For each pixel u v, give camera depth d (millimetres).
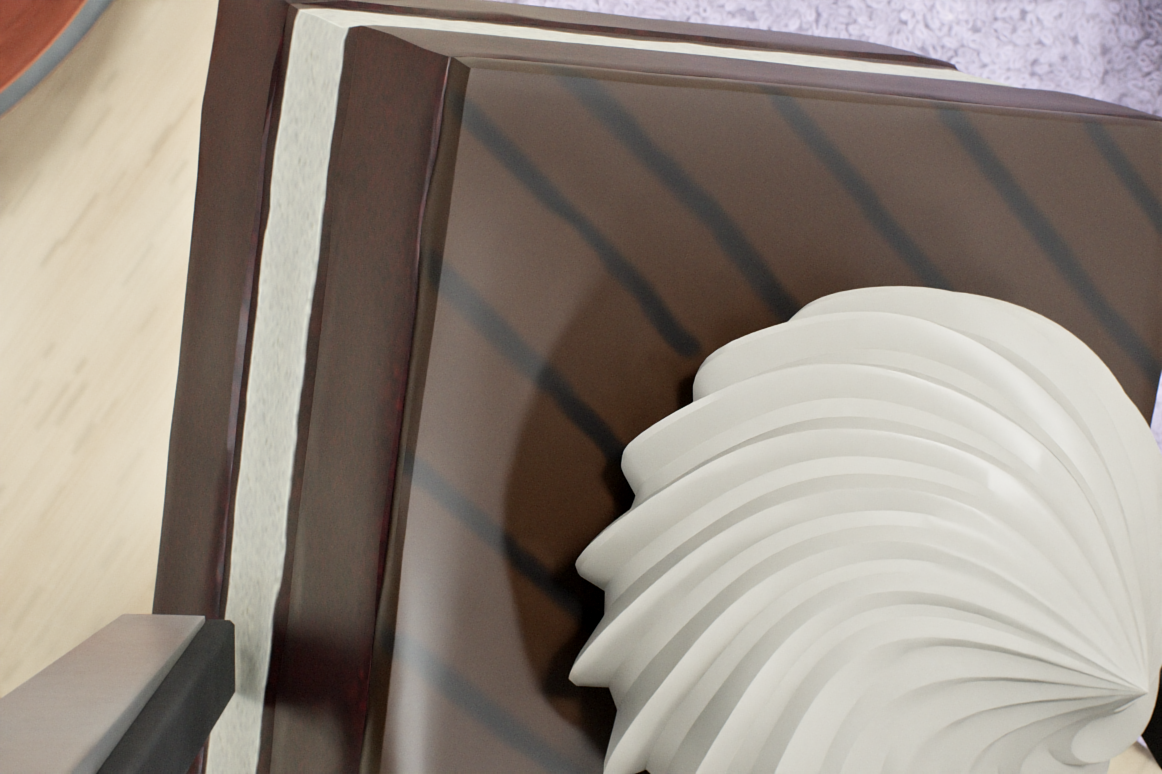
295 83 153
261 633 156
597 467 141
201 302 167
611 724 146
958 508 127
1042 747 132
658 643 133
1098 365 139
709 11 378
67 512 377
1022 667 125
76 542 378
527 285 136
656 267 139
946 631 126
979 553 126
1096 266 153
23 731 131
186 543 168
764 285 143
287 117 154
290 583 152
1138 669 124
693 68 143
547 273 136
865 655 126
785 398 131
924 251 147
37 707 136
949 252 148
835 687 127
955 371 132
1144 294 156
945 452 128
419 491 136
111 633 154
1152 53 385
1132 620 126
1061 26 383
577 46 146
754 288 142
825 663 127
